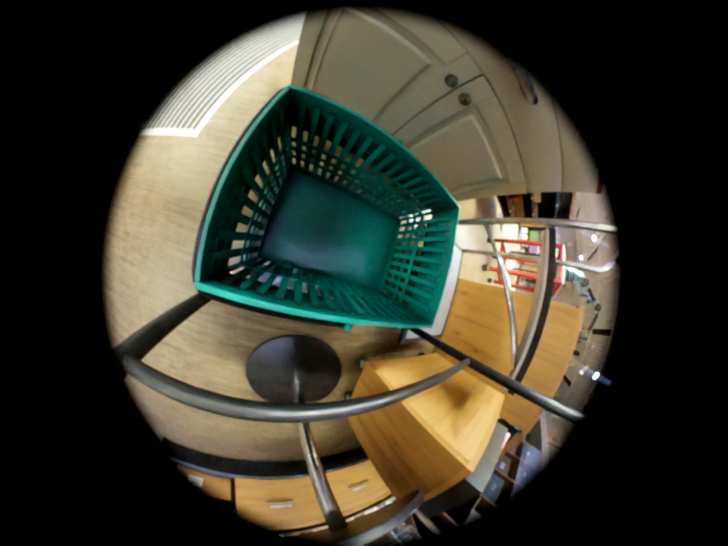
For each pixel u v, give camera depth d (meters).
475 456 0.128
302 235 0.346
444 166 0.371
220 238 0.135
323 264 0.385
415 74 0.127
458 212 0.293
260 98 0.240
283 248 0.330
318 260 0.376
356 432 0.433
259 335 0.432
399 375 0.495
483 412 0.285
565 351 0.209
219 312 0.352
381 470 0.254
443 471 0.136
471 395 0.395
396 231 0.458
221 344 0.360
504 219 0.286
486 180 0.321
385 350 0.727
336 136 0.193
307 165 0.279
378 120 0.303
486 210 1.180
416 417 0.285
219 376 0.353
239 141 0.096
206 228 0.099
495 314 0.657
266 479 0.314
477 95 0.107
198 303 0.109
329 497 0.101
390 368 0.533
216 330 0.348
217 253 0.130
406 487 0.159
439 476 0.132
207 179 0.255
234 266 0.187
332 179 0.324
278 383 0.449
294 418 0.061
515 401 0.353
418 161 0.213
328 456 0.733
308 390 0.516
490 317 0.682
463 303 0.880
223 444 0.316
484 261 1.264
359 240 0.421
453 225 0.302
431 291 0.327
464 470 0.105
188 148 0.169
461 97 0.126
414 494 0.089
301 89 0.100
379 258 0.462
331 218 0.372
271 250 0.316
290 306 0.166
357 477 0.548
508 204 1.025
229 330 0.375
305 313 0.170
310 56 0.104
